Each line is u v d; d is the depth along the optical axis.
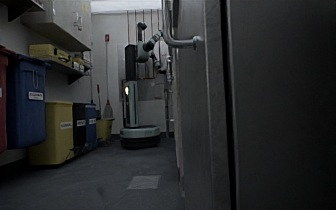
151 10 2.900
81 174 1.340
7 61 1.072
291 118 0.160
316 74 0.160
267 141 0.160
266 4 0.163
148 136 2.129
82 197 0.976
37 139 1.280
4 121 1.040
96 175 1.306
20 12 1.440
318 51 0.161
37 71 1.298
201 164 0.218
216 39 0.167
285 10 0.162
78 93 2.467
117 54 2.947
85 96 2.667
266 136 0.160
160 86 2.919
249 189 0.159
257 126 0.160
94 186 1.113
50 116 1.504
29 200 0.974
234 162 0.163
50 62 1.619
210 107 0.165
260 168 0.159
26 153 1.554
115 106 2.929
